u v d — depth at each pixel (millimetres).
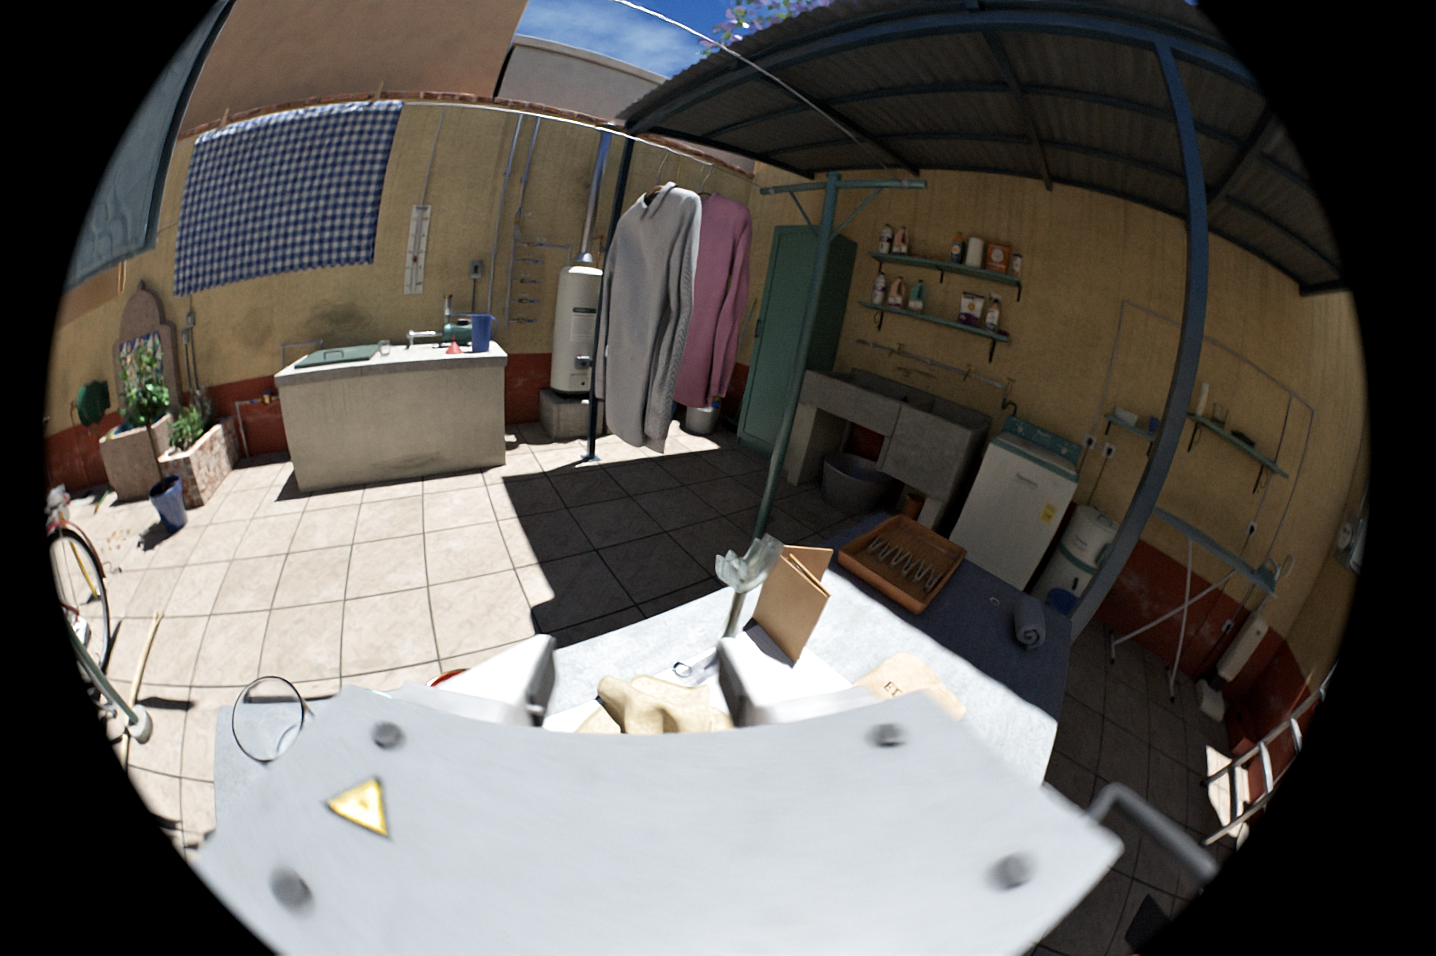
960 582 585
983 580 593
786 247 2712
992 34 431
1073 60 354
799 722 60
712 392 1036
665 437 968
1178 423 352
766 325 2998
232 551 825
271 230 334
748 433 3307
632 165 2701
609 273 1123
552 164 2318
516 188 2250
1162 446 390
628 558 1746
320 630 825
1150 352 1144
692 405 1124
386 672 832
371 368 1566
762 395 3133
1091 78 372
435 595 1225
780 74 1232
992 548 1692
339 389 1476
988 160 1553
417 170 1710
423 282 2132
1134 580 1272
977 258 1887
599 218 2771
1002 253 1757
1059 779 617
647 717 281
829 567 599
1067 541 1461
